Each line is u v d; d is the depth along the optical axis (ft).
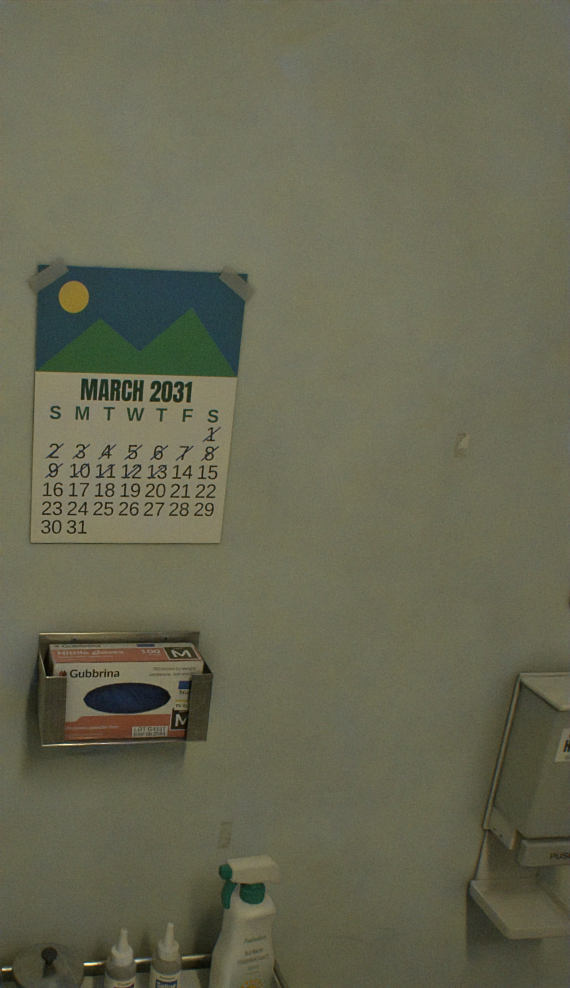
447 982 4.923
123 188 3.301
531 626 4.200
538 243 3.580
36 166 3.236
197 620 3.953
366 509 3.879
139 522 3.747
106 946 4.514
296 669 4.107
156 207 3.339
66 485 3.649
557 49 3.339
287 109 3.284
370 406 3.720
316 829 4.439
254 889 4.031
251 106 3.264
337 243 3.474
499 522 3.988
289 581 3.948
